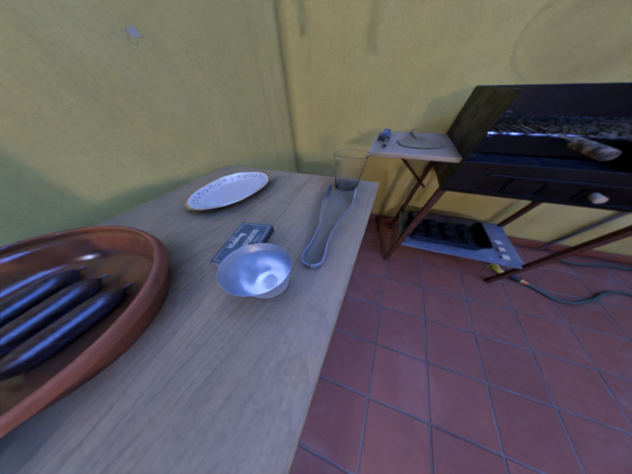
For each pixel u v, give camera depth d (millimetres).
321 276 241
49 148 291
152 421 140
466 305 839
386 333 753
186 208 384
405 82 664
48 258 241
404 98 703
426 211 662
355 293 898
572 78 539
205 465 123
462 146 514
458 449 513
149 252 250
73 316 175
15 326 170
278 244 291
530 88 547
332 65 689
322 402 595
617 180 406
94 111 322
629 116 532
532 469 485
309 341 181
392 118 773
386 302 858
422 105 704
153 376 162
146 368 167
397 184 1042
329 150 996
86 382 156
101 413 144
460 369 654
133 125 376
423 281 943
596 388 606
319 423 558
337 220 338
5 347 164
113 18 307
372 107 762
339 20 588
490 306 831
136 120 377
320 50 664
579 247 593
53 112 284
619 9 433
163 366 168
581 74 528
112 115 343
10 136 258
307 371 162
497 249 835
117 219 358
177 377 161
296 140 1009
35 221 302
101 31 300
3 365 147
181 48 407
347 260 262
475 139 451
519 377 633
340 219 314
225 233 316
